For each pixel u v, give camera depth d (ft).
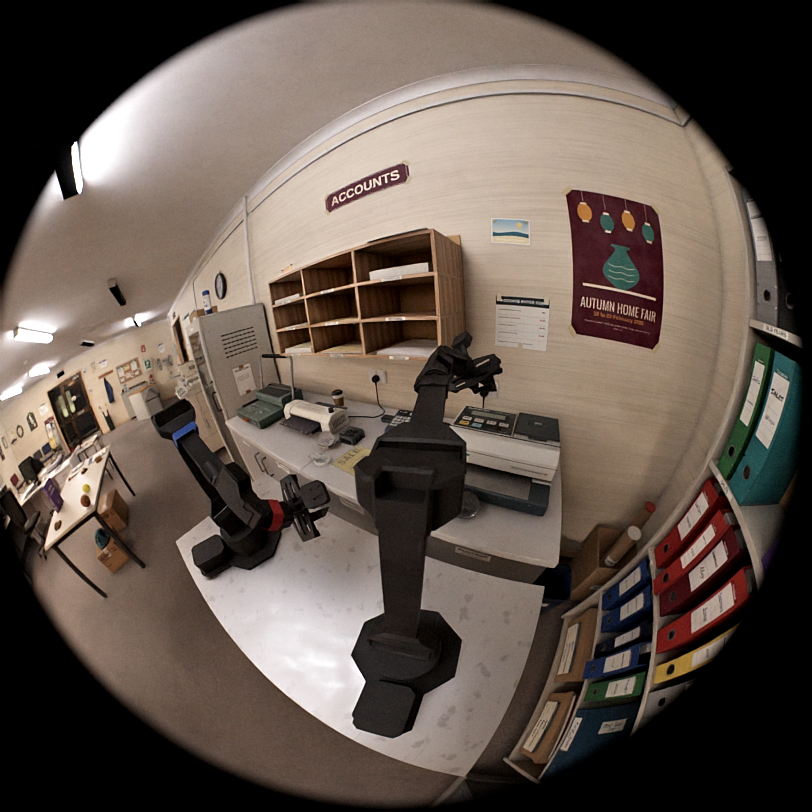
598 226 1.464
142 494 5.209
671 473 1.760
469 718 0.370
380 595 1.312
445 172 2.061
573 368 2.374
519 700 1.029
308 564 1.556
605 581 1.928
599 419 2.368
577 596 2.332
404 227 2.726
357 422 3.748
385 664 0.692
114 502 3.503
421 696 0.567
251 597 1.183
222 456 7.926
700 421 1.284
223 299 6.365
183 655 1.186
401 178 2.355
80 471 2.525
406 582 0.594
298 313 3.884
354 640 0.975
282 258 4.140
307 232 3.544
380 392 4.210
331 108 1.612
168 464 7.227
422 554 0.560
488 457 2.093
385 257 2.764
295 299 3.022
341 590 1.350
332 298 3.339
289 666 0.721
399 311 3.274
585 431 2.538
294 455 3.009
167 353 16.772
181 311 10.963
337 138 2.310
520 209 1.896
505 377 2.934
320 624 1.072
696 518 0.604
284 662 0.741
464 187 2.073
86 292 2.525
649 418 1.893
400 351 2.621
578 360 2.301
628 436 2.157
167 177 1.501
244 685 1.213
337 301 3.441
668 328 1.394
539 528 1.600
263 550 1.614
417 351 2.547
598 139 0.752
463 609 1.136
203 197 2.900
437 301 2.057
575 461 2.756
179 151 1.089
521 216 1.937
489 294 2.600
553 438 1.883
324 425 3.351
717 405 0.931
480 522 1.810
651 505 1.778
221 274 5.732
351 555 1.654
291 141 2.275
